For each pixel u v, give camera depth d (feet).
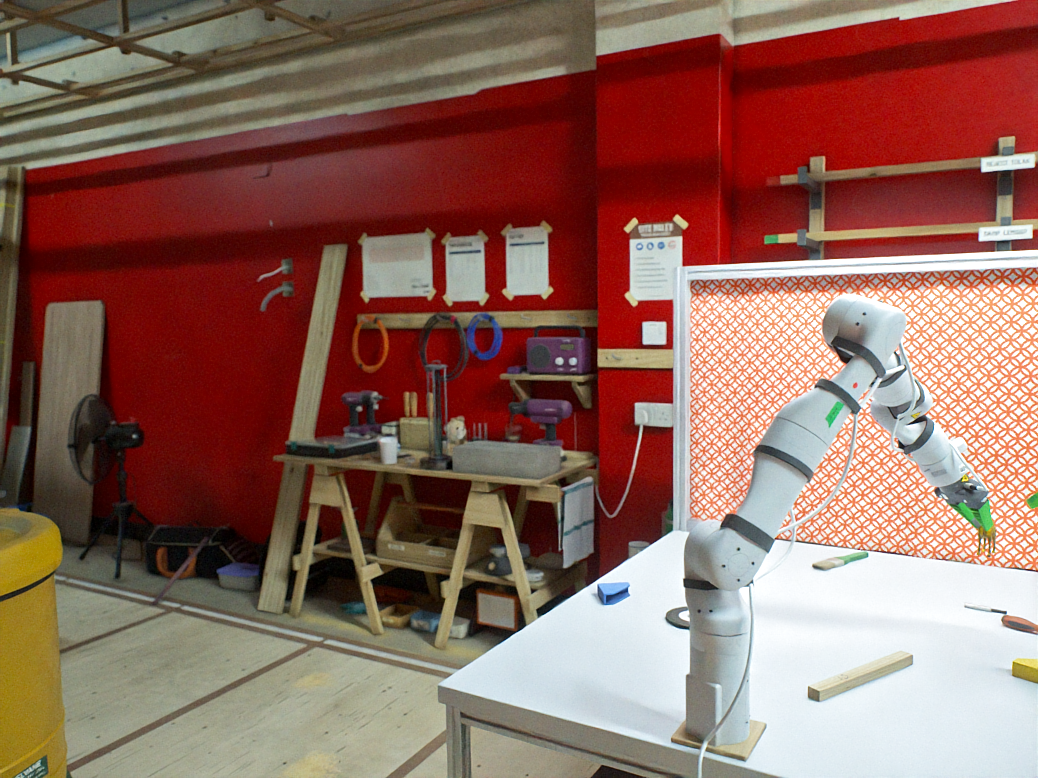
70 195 17.383
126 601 13.419
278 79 14.272
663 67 10.340
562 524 10.481
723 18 10.060
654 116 10.447
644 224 10.624
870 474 7.516
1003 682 4.853
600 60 10.741
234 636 11.860
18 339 18.746
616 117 10.696
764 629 5.721
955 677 4.929
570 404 11.296
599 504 11.269
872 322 4.101
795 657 5.251
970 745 4.161
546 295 12.058
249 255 14.956
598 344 11.082
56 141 17.468
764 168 10.408
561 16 11.593
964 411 7.093
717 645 4.112
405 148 13.081
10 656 6.384
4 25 11.848
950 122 9.366
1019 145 9.061
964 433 7.105
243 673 10.615
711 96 10.077
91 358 17.111
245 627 12.190
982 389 6.993
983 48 9.152
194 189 15.522
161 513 16.764
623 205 10.747
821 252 10.019
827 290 7.592
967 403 7.074
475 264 12.613
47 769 6.742
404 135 13.070
